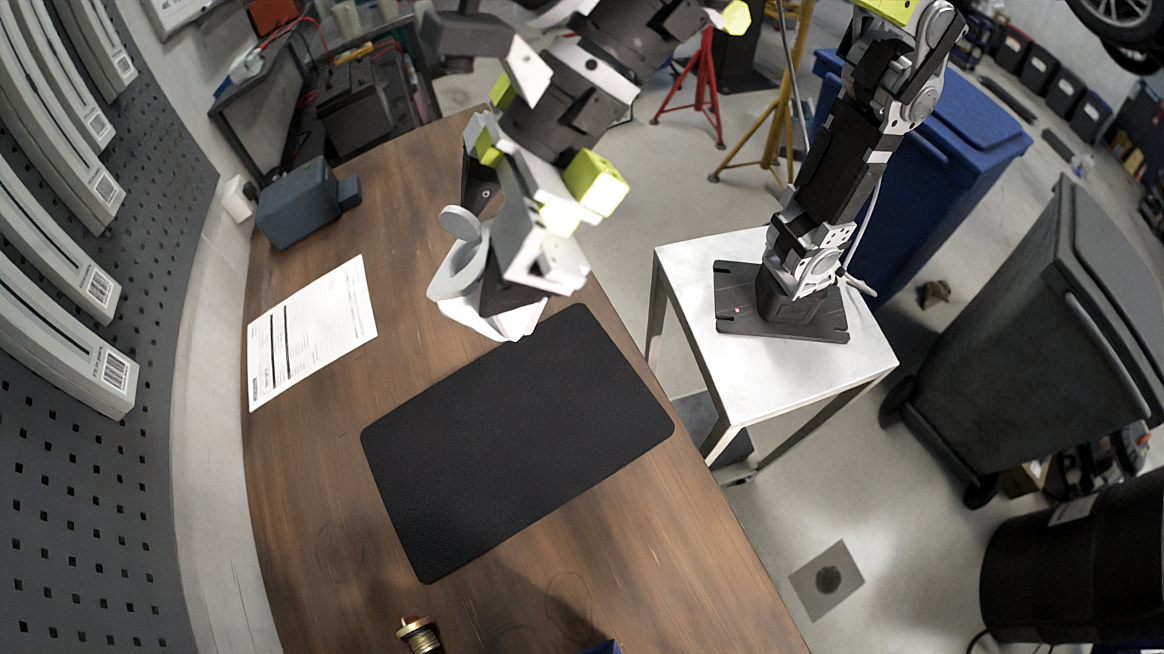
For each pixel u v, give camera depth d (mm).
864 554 1258
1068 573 710
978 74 3478
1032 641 835
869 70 254
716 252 649
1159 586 324
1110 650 665
